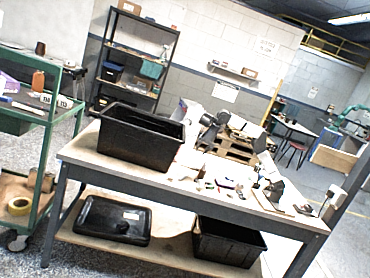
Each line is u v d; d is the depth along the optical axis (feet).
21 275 4.524
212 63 12.898
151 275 5.428
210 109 14.381
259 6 29.734
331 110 23.341
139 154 4.339
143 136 4.201
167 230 5.781
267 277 5.465
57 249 5.247
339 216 4.781
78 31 12.183
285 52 13.467
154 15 12.680
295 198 5.433
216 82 13.865
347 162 4.629
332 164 4.633
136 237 5.067
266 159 4.489
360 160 4.537
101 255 5.470
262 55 13.458
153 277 5.399
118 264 5.405
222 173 5.360
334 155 4.574
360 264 8.573
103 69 12.139
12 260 4.720
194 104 10.358
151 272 5.497
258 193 4.914
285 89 23.052
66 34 12.212
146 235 5.217
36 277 4.580
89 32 12.850
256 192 4.926
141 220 5.627
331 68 22.549
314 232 4.693
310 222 4.633
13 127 4.083
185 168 4.976
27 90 5.153
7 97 4.321
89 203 5.570
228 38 13.146
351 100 23.175
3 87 4.370
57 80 3.763
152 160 4.378
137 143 4.227
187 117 9.652
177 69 13.591
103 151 4.337
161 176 4.355
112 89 13.840
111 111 4.722
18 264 4.688
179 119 10.406
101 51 11.744
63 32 12.178
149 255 4.942
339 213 4.758
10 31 12.093
